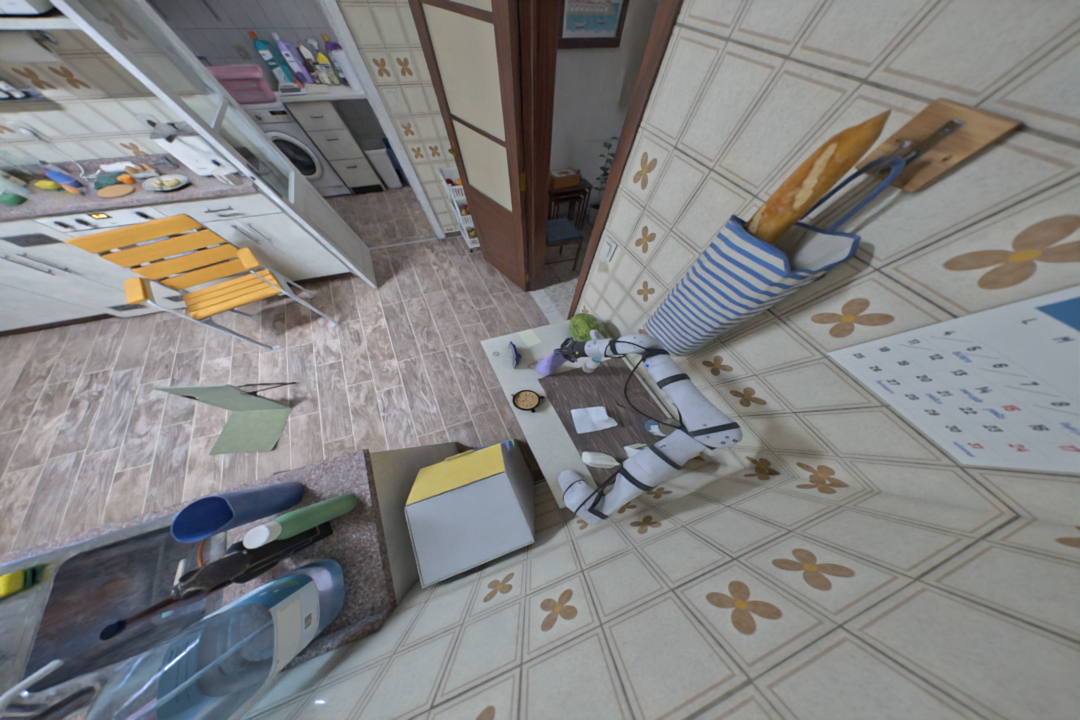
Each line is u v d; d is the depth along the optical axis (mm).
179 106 967
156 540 730
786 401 546
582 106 1851
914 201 295
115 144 1363
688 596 367
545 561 588
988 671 205
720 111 422
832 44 297
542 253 1814
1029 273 254
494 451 860
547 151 1153
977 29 227
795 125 353
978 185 257
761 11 334
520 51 831
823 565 348
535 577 537
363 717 340
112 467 1443
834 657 245
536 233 1612
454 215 2374
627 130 588
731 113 410
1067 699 180
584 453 856
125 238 1295
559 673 315
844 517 425
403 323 2026
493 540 653
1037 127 223
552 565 562
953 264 290
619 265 870
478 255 2468
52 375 1700
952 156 256
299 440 1554
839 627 268
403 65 1405
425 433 1604
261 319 1992
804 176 298
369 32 1269
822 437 512
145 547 710
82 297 1694
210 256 1518
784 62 336
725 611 327
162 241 1371
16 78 1106
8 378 1678
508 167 1224
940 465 375
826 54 304
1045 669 196
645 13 1498
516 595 496
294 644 448
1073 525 296
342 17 1201
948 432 350
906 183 286
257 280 1632
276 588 486
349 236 2075
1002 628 227
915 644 235
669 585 399
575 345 709
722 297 457
